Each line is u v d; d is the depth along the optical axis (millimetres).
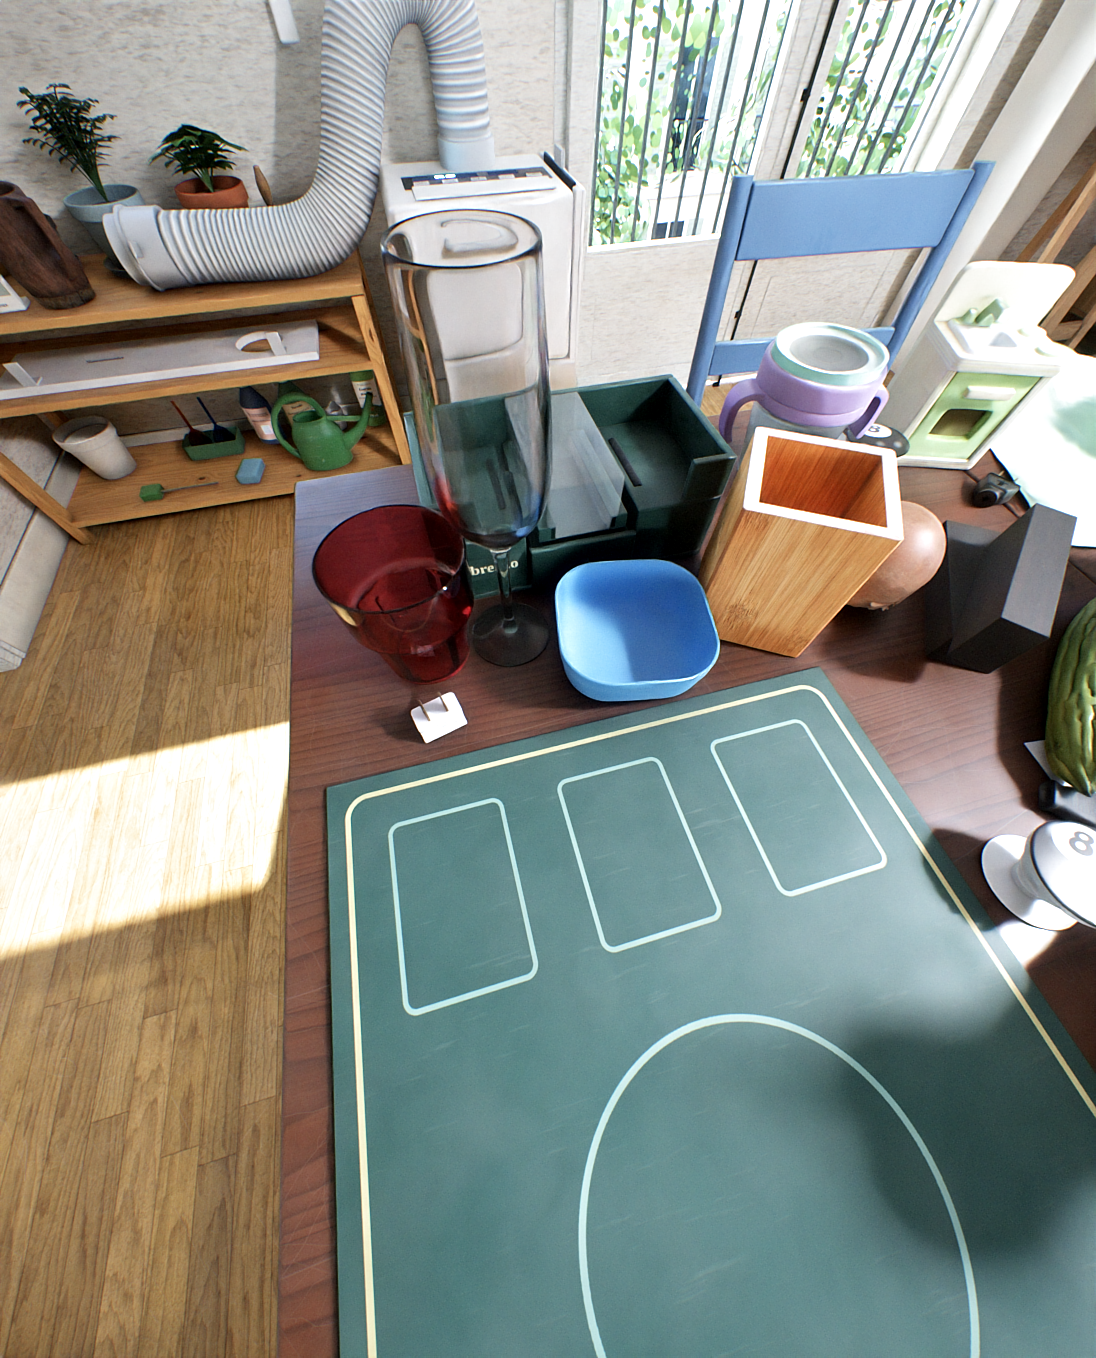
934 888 241
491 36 1056
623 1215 181
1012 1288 171
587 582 315
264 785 1027
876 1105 197
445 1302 170
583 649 315
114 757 1062
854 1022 212
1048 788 265
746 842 253
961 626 295
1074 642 297
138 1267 663
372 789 268
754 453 258
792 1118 195
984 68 1291
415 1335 166
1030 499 395
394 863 248
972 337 366
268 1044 793
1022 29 1240
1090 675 276
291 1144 193
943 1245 177
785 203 582
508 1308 169
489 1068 204
